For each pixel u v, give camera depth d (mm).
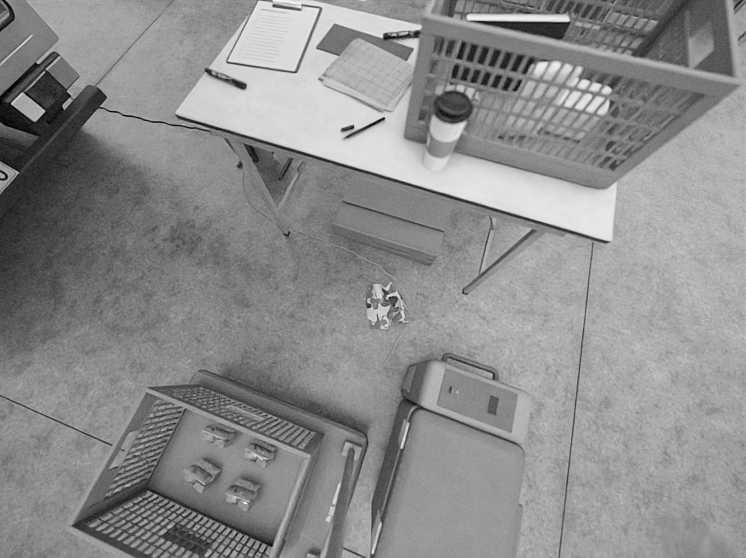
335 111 772
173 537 790
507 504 719
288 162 1556
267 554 896
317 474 966
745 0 1888
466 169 711
